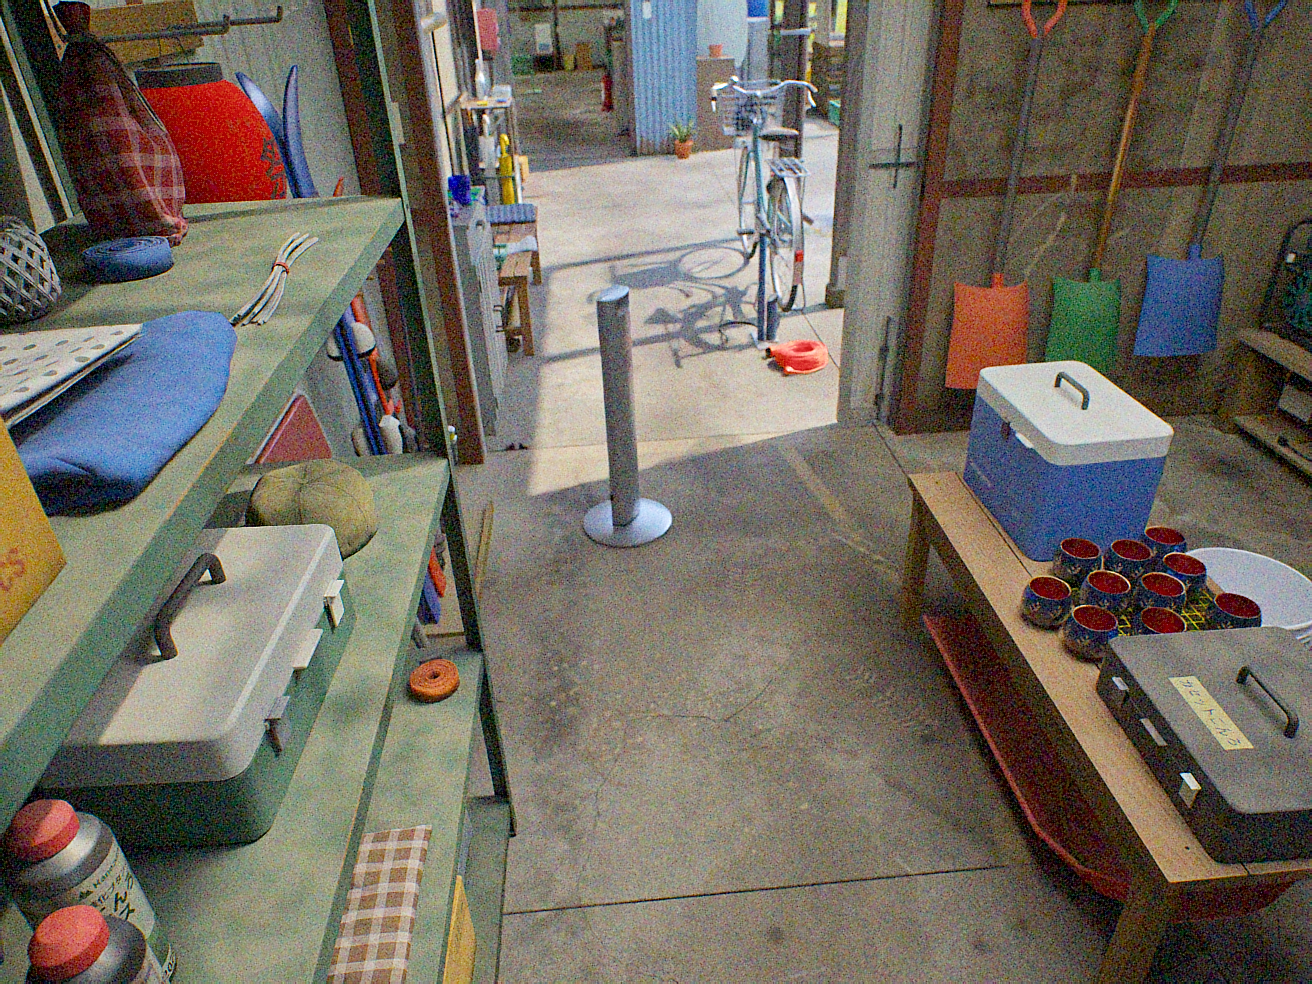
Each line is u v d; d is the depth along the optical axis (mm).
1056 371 2134
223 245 1074
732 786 2055
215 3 1828
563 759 2140
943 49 2801
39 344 697
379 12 2625
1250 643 1568
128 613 491
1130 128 2882
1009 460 2037
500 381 3739
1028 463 1951
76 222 1198
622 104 9403
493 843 1825
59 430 619
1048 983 1644
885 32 2894
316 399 2287
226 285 937
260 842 840
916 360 3338
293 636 918
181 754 776
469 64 7356
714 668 2396
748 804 2010
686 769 2102
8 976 735
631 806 2016
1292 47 2888
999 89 2875
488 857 1797
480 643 1721
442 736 1515
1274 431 3268
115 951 565
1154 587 1827
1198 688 1478
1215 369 3468
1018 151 2892
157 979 593
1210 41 2859
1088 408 1961
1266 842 1304
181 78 1314
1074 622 1691
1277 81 2939
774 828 1953
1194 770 1359
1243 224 3179
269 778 849
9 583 450
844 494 3136
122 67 1007
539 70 14965
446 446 1464
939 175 2999
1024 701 2250
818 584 2697
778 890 1824
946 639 2365
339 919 797
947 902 1789
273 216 1191
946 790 2025
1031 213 3094
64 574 494
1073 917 1753
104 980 553
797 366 4038
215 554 1007
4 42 1152
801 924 1759
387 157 1264
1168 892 1318
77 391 675
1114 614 1767
